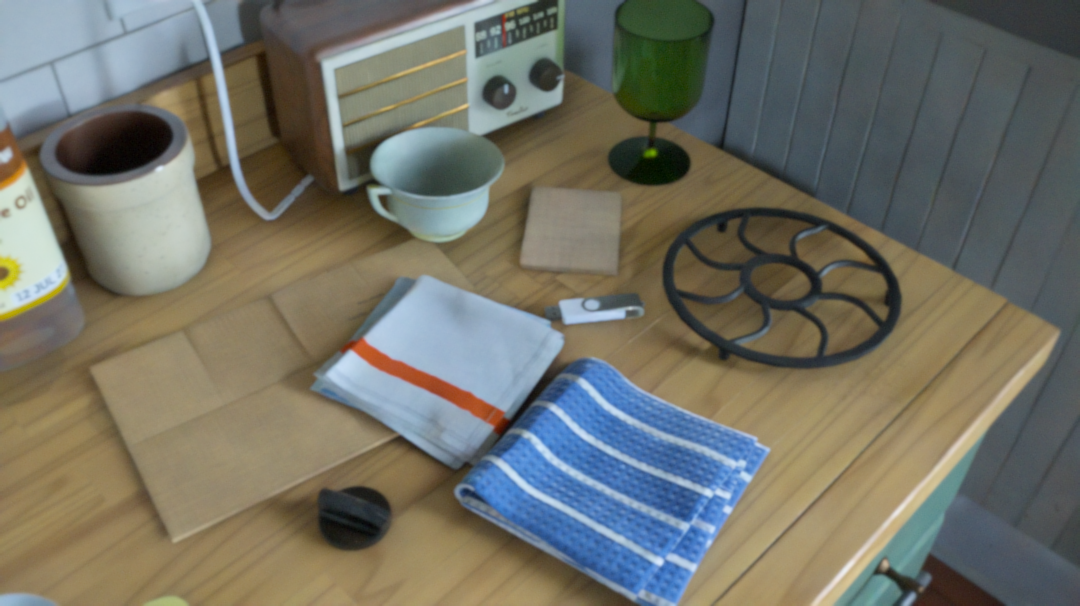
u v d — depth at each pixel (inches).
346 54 30.59
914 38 50.79
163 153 30.89
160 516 24.94
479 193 31.07
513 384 27.65
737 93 60.71
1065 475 57.08
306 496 25.44
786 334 29.81
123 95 32.49
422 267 31.50
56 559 24.02
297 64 30.92
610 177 35.27
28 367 28.47
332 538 24.30
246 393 27.67
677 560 23.81
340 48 30.54
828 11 53.55
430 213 30.90
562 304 30.03
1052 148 48.45
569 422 26.54
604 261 31.77
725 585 23.77
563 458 25.92
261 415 27.11
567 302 30.09
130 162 31.22
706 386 28.29
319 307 30.15
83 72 31.15
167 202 28.99
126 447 26.47
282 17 31.42
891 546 29.87
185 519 24.70
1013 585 63.24
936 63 50.59
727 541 24.64
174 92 32.57
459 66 33.46
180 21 32.63
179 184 28.94
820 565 24.19
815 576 23.97
